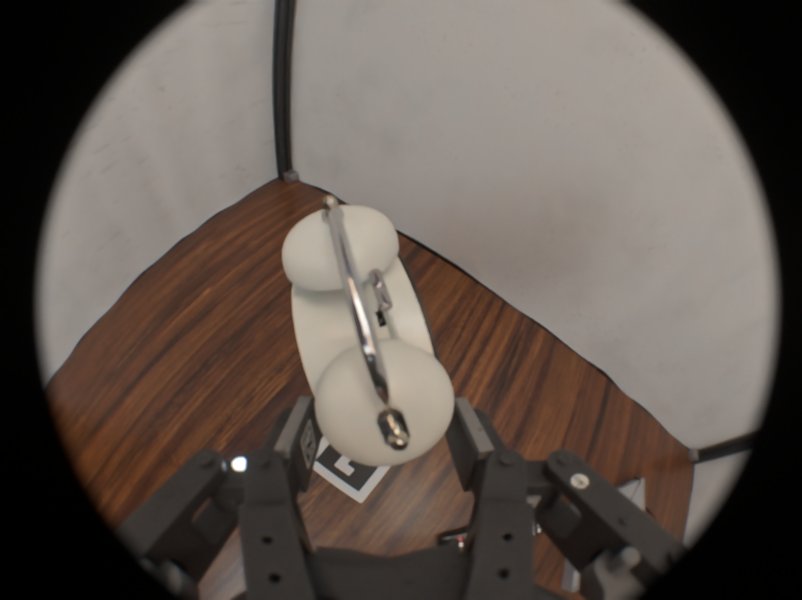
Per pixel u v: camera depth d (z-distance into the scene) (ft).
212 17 0.481
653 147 0.532
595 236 0.959
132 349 0.873
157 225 1.104
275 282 1.333
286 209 1.678
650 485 0.924
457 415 0.301
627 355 1.208
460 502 0.888
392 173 1.423
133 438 0.639
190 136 0.969
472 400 1.178
